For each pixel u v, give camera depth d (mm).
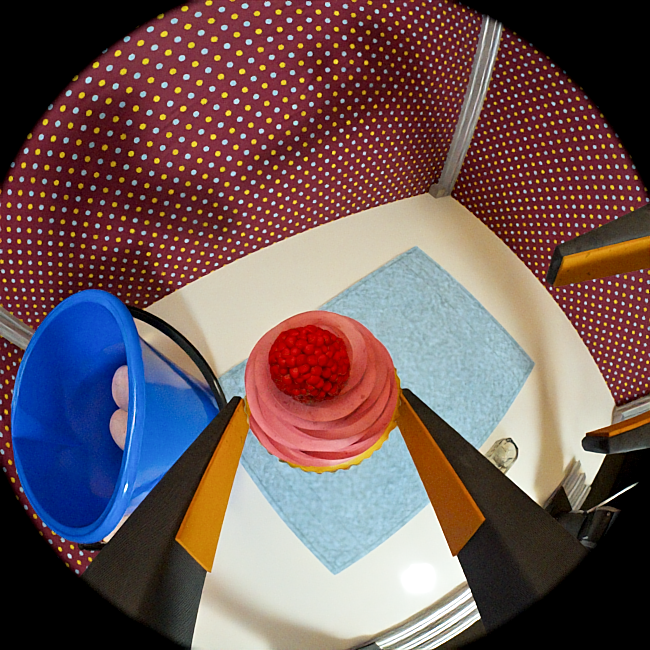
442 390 410
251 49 197
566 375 410
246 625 202
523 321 479
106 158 218
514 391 400
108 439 289
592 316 400
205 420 287
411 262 546
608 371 374
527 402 391
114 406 323
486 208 600
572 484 286
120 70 125
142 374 157
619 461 752
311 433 71
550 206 405
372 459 360
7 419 171
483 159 511
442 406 397
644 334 244
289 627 207
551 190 379
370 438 83
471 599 205
